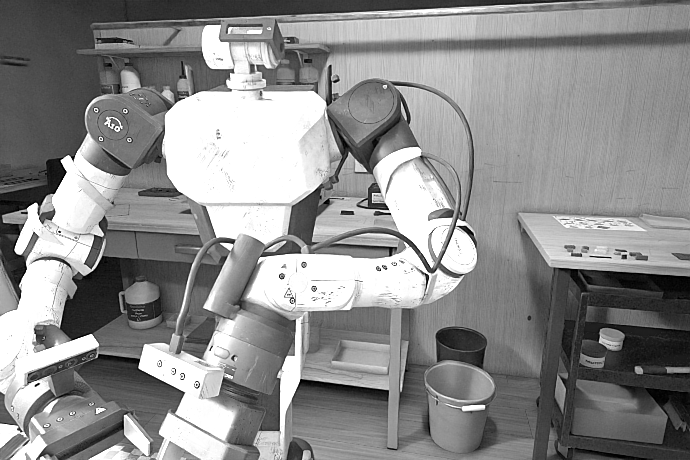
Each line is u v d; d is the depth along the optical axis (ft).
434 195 2.329
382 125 2.402
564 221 6.367
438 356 7.029
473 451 5.975
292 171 2.387
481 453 5.941
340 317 8.065
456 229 2.179
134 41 7.596
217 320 2.985
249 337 1.602
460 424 5.767
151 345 1.498
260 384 1.595
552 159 6.677
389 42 6.752
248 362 1.580
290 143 2.327
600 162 6.553
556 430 5.843
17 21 12.406
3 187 9.887
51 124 13.625
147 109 2.589
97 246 2.860
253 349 1.594
